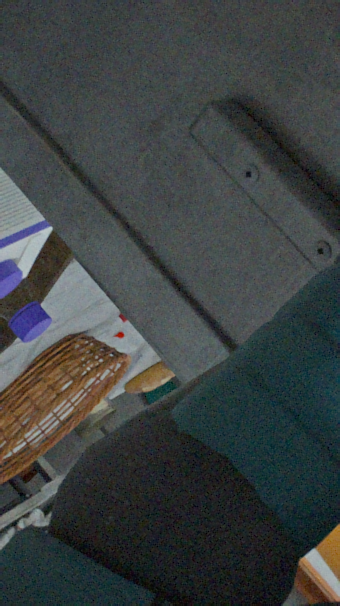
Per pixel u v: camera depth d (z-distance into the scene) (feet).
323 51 1.571
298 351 0.231
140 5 1.739
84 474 0.227
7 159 1.995
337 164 1.615
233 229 1.763
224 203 1.759
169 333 1.885
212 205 1.774
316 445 0.225
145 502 0.214
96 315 6.165
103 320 6.346
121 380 8.210
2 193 2.451
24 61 1.925
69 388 5.832
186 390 1.119
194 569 0.212
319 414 0.226
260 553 0.216
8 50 1.940
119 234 1.886
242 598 0.214
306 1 1.562
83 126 1.887
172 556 0.212
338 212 1.615
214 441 0.224
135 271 1.889
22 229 2.414
